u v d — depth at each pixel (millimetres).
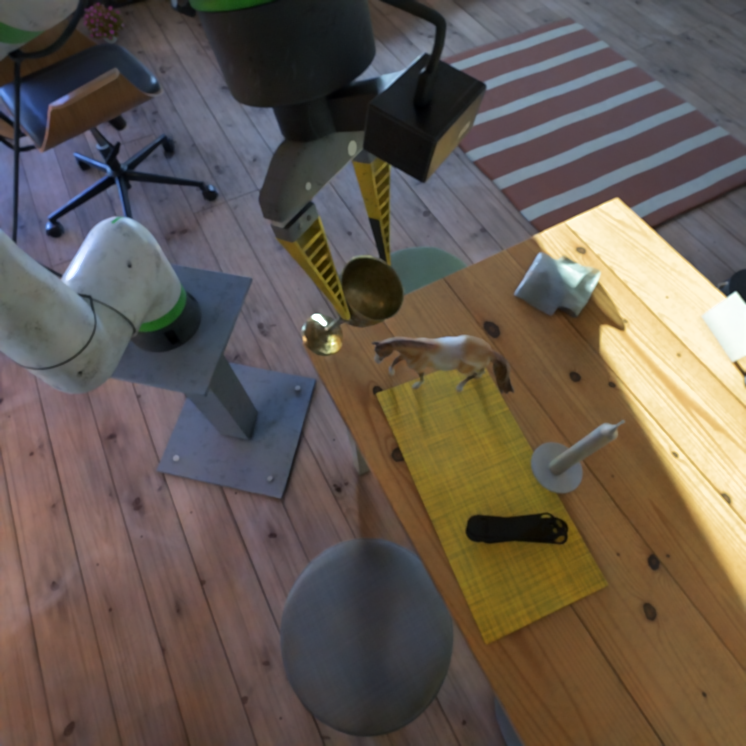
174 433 1522
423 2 2792
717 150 2169
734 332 804
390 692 801
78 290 709
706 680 596
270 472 1463
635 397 781
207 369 929
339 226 1957
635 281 893
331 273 398
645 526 684
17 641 1258
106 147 1778
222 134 2233
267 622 1280
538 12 2740
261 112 2310
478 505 697
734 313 802
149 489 1450
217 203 2020
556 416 765
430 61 241
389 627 846
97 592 1315
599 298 875
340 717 785
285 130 318
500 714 1155
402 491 709
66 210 1867
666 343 829
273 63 258
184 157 2157
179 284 900
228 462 1478
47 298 591
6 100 1579
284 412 1557
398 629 845
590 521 688
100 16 2447
